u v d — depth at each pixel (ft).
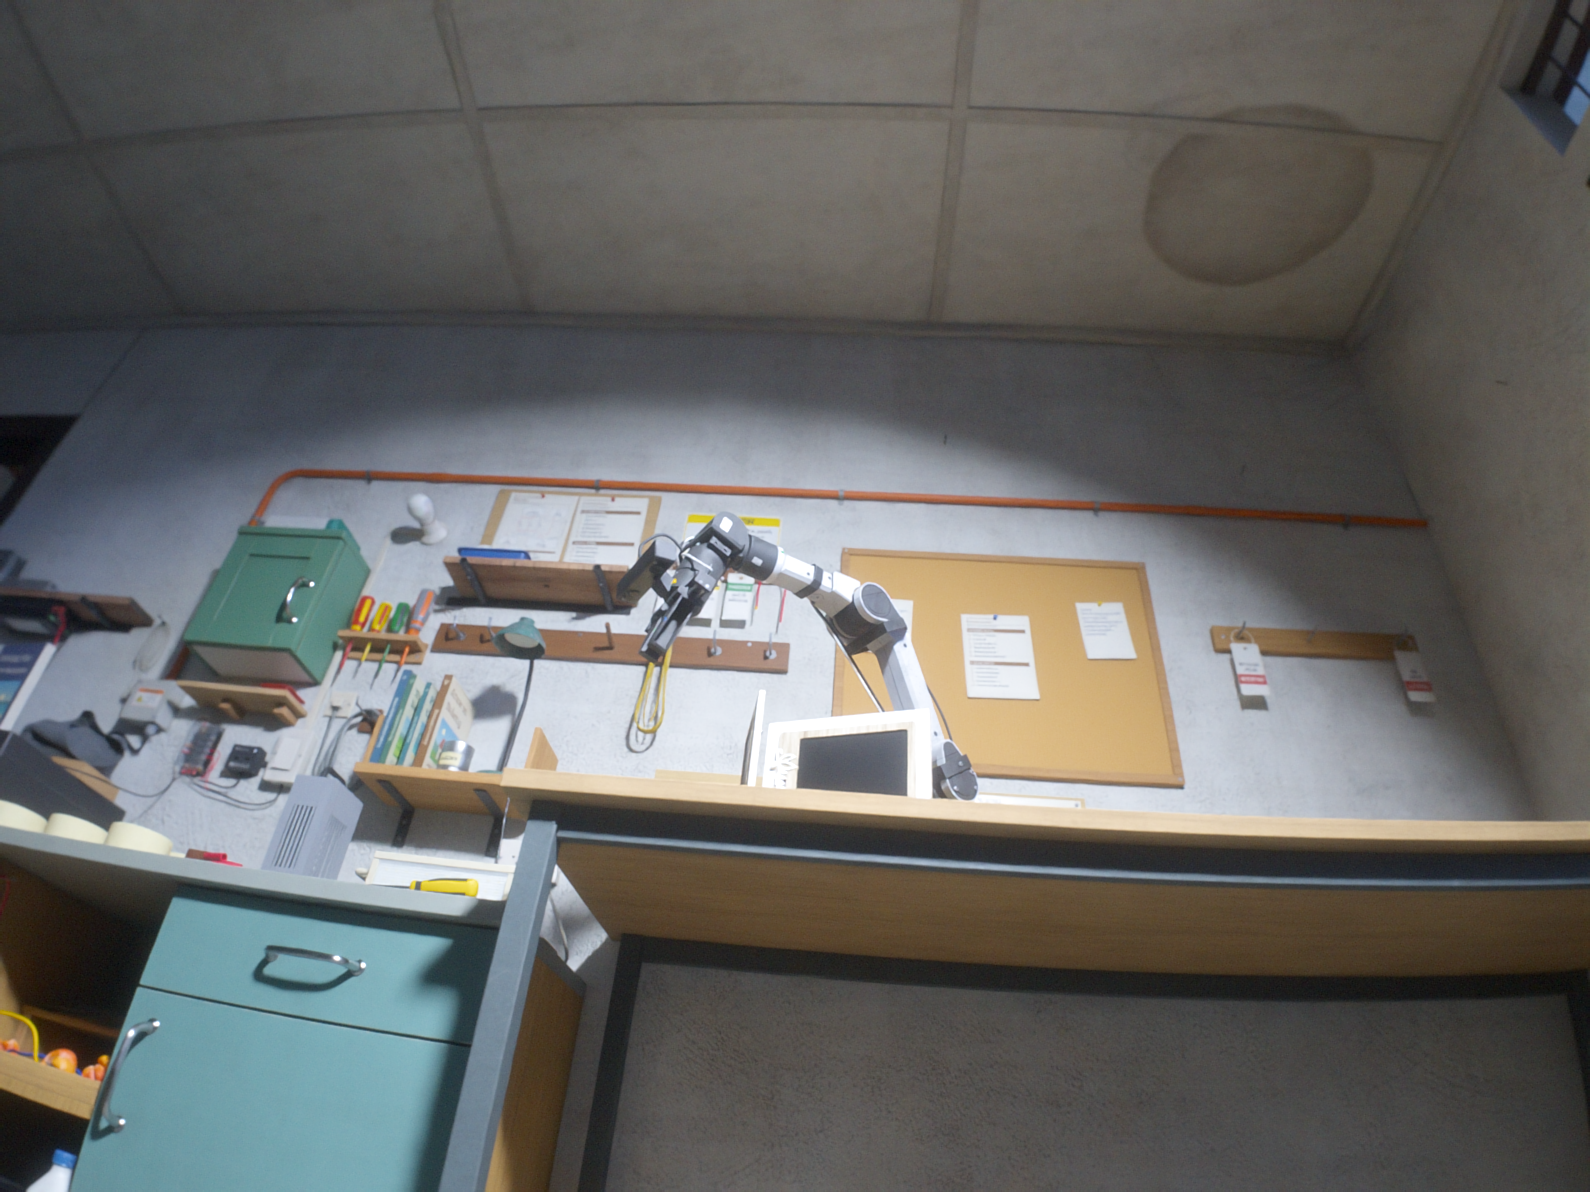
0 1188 3.244
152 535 7.278
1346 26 5.882
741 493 7.247
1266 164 6.828
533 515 7.169
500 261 8.316
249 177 7.729
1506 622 5.787
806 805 3.254
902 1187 4.350
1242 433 7.504
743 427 7.760
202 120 7.275
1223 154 6.815
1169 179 7.048
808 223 7.725
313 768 5.914
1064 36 6.251
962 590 6.571
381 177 7.672
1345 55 6.049
